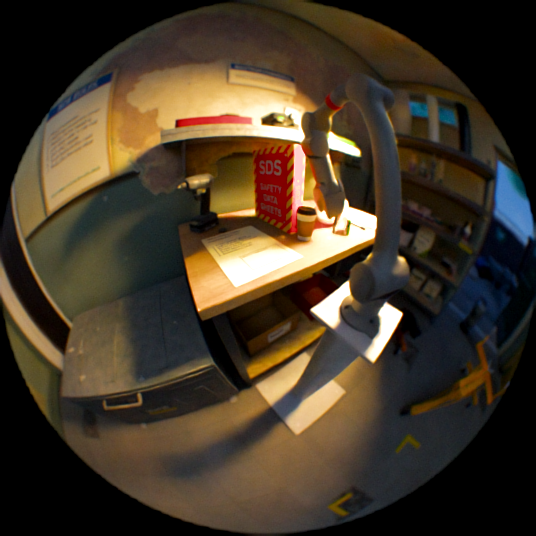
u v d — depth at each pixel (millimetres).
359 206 1470
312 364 462
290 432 597
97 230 465
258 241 522
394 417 516
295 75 488
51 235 268
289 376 904
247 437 571
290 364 977
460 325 895
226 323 402
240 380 891
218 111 498
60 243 327
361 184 1310
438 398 417
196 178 494
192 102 413
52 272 319
